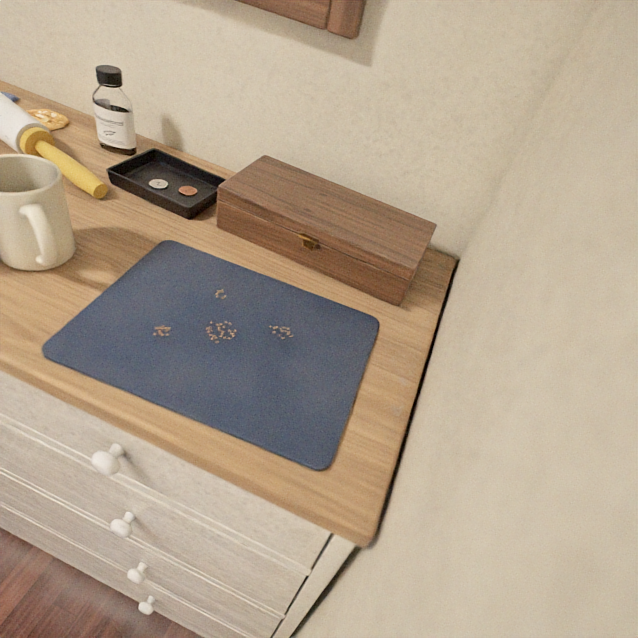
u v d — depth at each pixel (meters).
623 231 0.160
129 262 0.523
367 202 0.610
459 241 0.659
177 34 0.621
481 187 0.600
